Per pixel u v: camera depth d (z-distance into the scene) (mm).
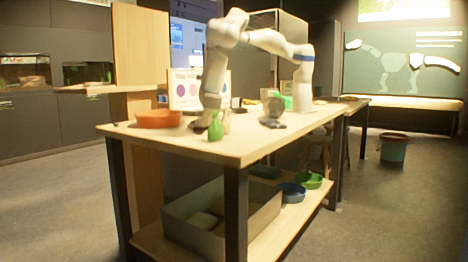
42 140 2999
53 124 3094
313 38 4619
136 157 1288
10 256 1219
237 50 1839
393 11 4139
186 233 1017
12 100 2680
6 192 1998
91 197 1978
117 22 1089
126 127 990
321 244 1387
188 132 884
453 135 3619
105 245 1389
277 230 1169
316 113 1286
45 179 2317
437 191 1927
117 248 1368
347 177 2317
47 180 2295
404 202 1797
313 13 4966
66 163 2789
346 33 4653
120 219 1069
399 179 2216
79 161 2863
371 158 2827
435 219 1536
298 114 1261
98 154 3136
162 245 1068
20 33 2667
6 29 2538
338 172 1685
